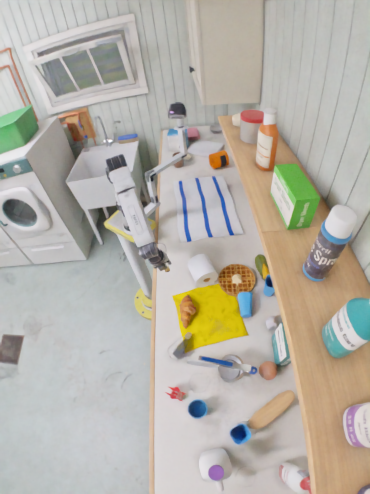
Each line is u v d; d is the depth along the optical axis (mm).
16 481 1204
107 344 1927
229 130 1047
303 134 778
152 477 673
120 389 1684
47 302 2241
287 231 643
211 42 933
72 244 2289
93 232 2721
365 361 402
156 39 1611
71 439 1448
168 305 1120
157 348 997
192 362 874
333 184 643
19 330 2066
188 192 1603
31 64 1496
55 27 1435
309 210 588
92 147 2287
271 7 723
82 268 2461
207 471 550
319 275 515
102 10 1385
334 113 563
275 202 707
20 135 1542
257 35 893
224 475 544
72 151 2401
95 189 2009
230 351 953
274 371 814
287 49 722
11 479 1209
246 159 880
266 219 679
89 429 1497
